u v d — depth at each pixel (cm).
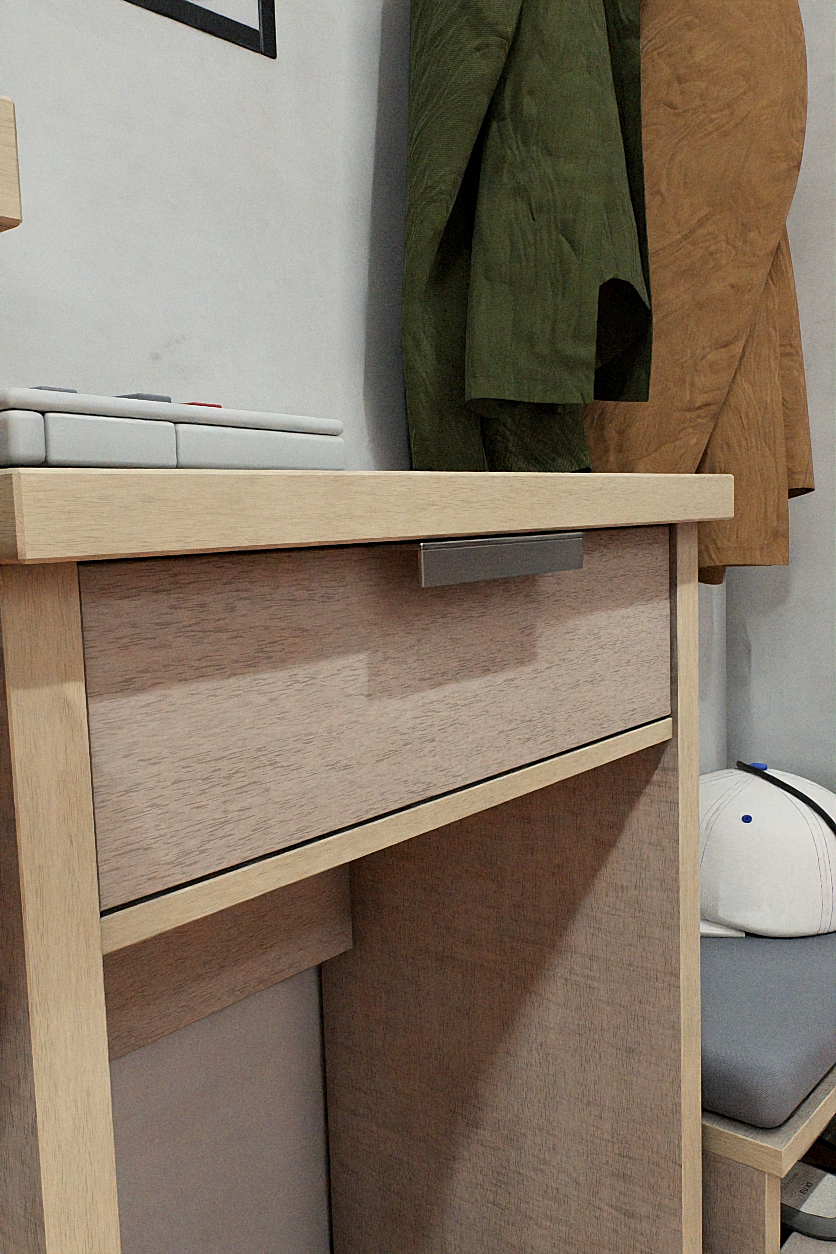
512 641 50.1
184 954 68.9
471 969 73.9
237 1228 78.7
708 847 89.6
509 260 79.7
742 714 137.2
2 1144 33.5
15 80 62.2
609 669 56.8
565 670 53.6
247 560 37.7
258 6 75.5
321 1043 84.6
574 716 54.4
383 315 86.6
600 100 78.4
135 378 69.1
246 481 34.4
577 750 54.9
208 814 36.9
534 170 78.6
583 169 77.8
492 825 71.6
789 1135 67.8
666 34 102.0
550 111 78.2
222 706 37.1
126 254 68.3
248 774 38.2
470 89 77.9
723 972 81.7
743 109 101.5
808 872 87.5
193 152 71.9
